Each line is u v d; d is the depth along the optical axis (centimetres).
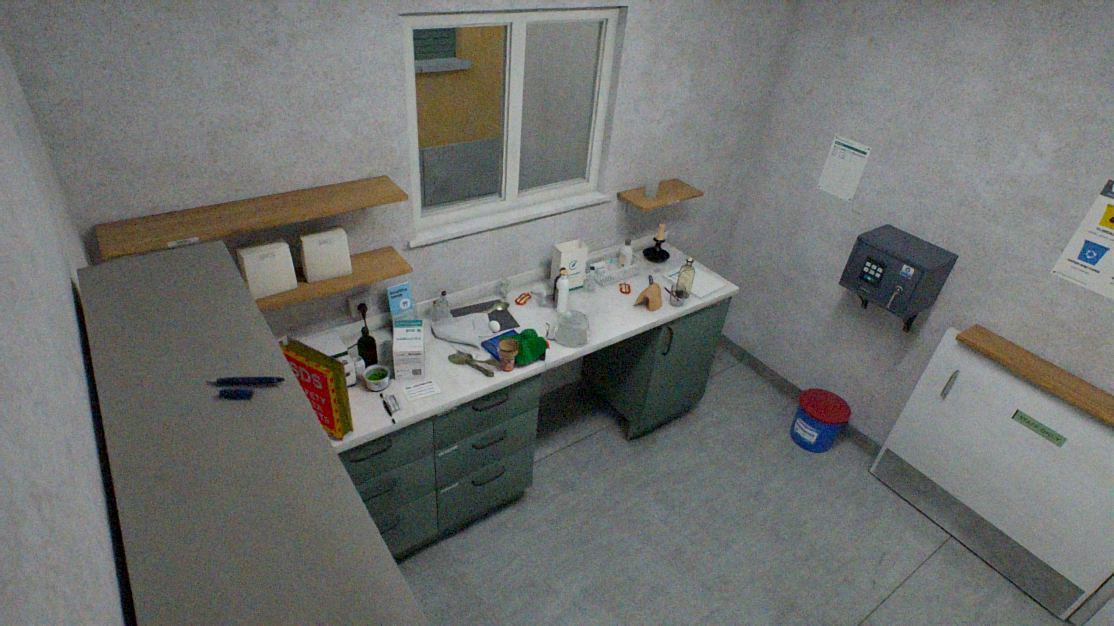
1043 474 267.1
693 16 279.3
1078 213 245.7
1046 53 239.9
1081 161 240.4
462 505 273.9
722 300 316.3
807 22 313.9
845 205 324.7
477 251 275.3
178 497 85.8
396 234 246.4
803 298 362.0
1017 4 243.0
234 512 84.6
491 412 252.4
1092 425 247.2
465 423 246.3
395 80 214.6
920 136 285.4
